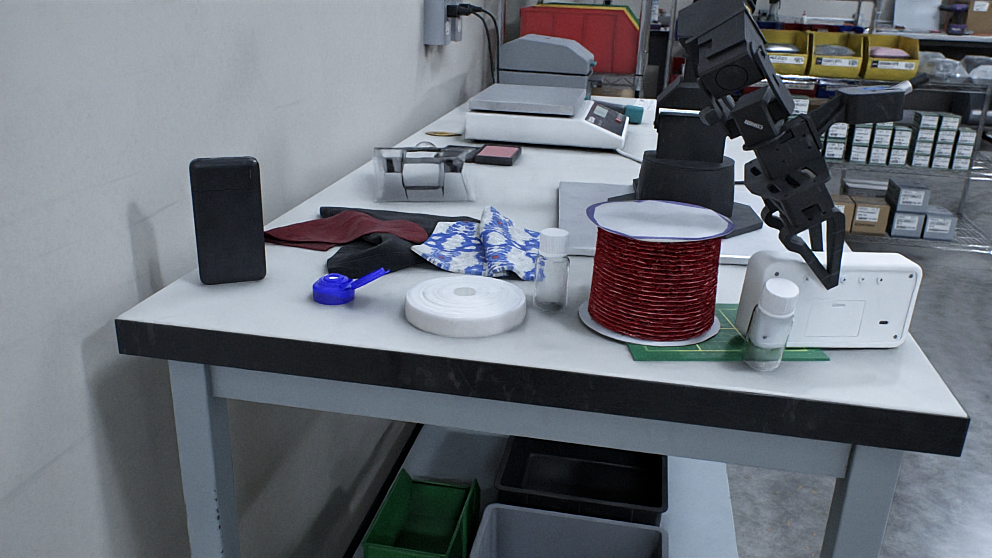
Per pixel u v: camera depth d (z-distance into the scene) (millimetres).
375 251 917
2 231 688
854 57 3651
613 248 763
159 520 972
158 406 946
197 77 959
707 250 753
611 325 779
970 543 1940
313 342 751
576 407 722
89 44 771
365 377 752
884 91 679
